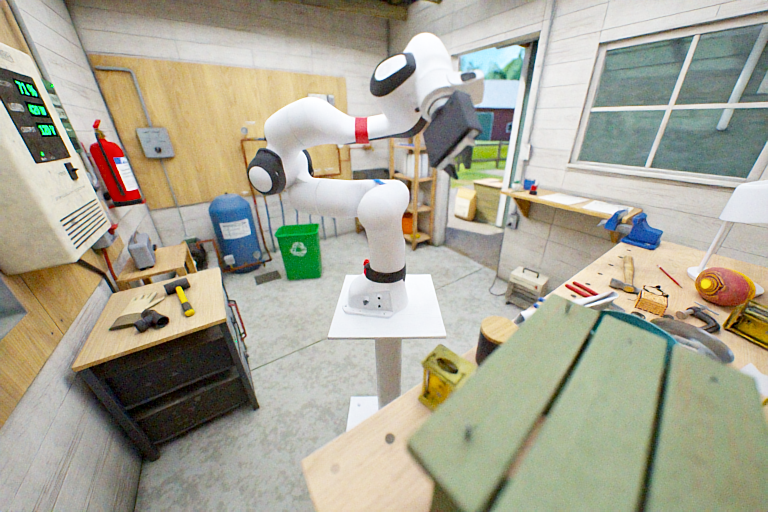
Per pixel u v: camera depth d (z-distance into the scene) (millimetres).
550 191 1950
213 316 1096
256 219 2930
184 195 2442
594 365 301
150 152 2131
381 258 738
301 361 1663
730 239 1276
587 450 218
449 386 419
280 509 989
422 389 480
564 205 1597
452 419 246
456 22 2257
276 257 3017
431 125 502
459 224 4083
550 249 2093
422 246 3312
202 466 1115
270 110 2610
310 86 2743
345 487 366
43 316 806
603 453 216
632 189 1562
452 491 194
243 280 2552
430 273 2699
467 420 245
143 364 1001
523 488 195
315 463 393
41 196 708
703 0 1154
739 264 996
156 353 1054
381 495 358
